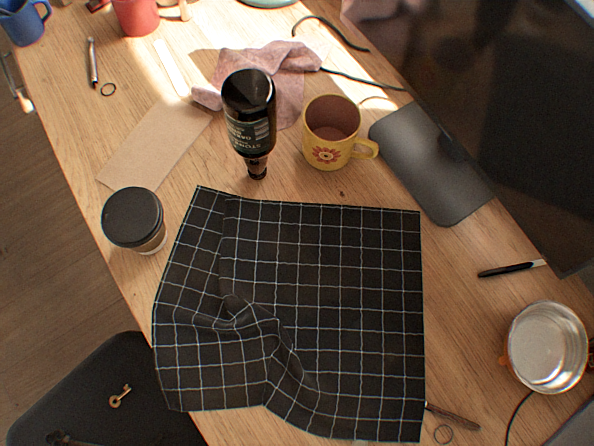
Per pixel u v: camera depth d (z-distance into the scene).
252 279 0.696
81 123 0.785
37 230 1.486
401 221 0.734
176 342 0.660
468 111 0.595
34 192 1.534
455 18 0.516
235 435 0.618
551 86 0.445
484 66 0.520
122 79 0.819
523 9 0.420
